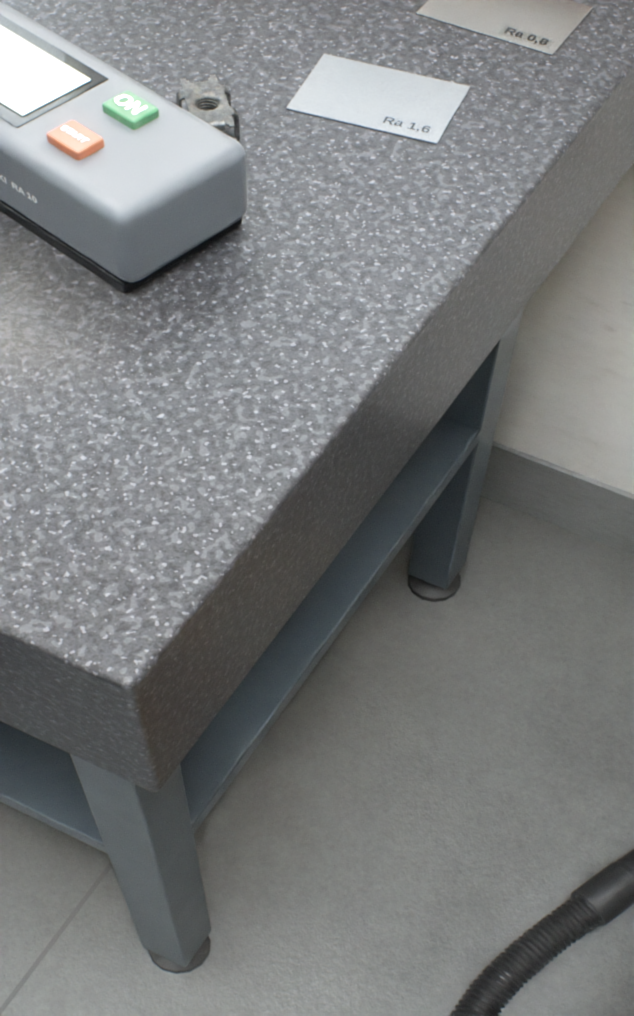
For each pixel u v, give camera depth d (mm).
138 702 436
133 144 494
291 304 513
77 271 521
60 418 481
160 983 1191
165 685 450
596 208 674
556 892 1241
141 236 488
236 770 976
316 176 551
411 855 1258
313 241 531
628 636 1389
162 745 481
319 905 1231
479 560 1437
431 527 1296
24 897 1232
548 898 1238
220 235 531
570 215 631
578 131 570
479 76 587
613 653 1378
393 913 1228
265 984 1192
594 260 1134
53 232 516
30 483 466
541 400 1313
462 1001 1161
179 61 590
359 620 1395
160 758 487
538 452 1383
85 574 446
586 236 1116
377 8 612
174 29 602
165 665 440
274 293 516
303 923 1222
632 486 1358
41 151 491
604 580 1425
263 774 1300
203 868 1249
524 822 1277
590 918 1190
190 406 485
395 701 1345
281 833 1268
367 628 1390
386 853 1259
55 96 506
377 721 1333
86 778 811
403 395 531
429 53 595
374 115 571
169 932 1074
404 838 1267
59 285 517
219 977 1195
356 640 1382
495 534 1456
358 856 1257
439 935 1218
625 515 1392
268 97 578
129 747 473
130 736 462
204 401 486
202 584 444
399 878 1246
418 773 1303
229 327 506
